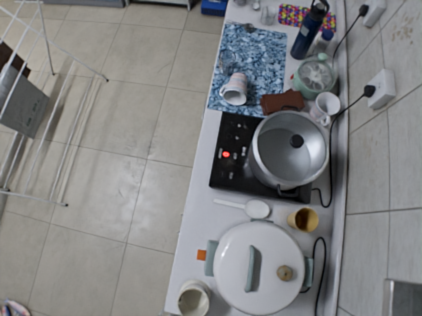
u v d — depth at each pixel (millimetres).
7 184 1723
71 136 1818
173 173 1723
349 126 881
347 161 855
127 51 2022
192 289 778
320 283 785
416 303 280
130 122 1837
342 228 781
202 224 855
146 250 1583
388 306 284
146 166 1741
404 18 620
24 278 1536
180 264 819
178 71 1951
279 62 1030
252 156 773
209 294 786
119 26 2104
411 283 287
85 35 2090
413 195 509
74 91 1928
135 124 1832
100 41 2063
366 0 854
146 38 2055
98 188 1703
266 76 1011
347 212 790
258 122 893
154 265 1556
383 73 645
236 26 1089
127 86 1925
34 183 1722
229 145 871
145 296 1502
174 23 2094
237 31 1080
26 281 1531
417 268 456
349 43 969
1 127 1858
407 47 597
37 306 1486
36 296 1503
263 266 611
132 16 2133
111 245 1594
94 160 1761
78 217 1649
